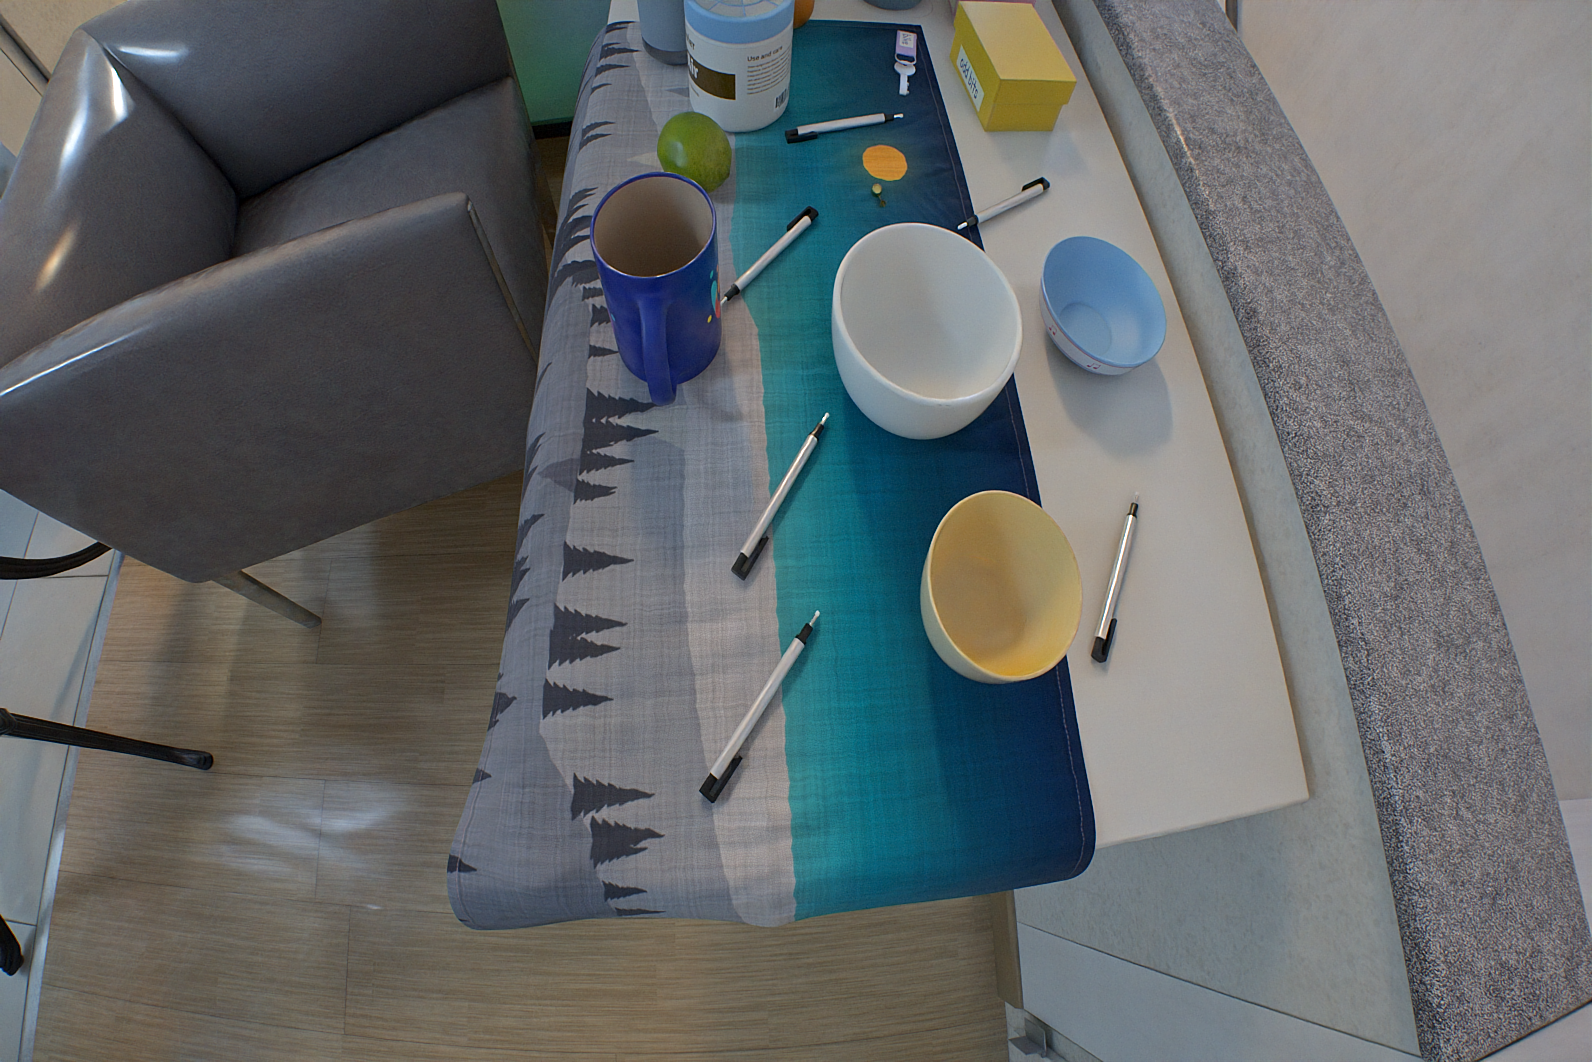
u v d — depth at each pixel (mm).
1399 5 988
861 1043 924
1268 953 415
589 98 559
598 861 340
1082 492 432
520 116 1017
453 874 354
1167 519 428
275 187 883
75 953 879
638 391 445
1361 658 339
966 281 431
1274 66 1352
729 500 420
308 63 776
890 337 457
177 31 697
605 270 360
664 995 942
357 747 1048
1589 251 716
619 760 363
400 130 913
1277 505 424
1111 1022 633
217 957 906
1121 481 436
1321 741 379
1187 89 514
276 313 528
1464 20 862
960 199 520
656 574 402
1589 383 737
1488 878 287
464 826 368
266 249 525
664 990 945
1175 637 398
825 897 347
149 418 549
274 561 1157
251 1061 855
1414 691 327
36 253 546
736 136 536
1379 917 321
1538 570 834
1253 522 451
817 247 495
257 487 704
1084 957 705
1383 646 337
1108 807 361
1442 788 306
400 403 692
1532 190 795
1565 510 786
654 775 361
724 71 482
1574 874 285
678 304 376
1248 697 385
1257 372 426
